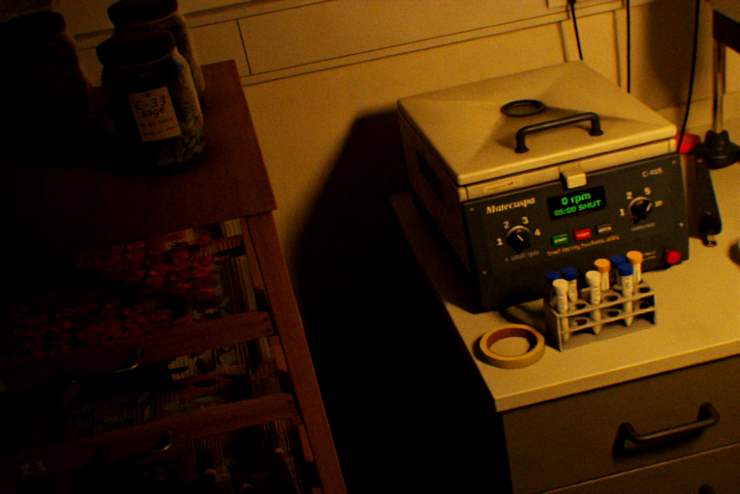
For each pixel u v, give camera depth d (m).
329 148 2.011
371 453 2.454
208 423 1.418
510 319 1.607
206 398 1.499
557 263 1.595
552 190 1.552
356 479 2.488
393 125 2.013
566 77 1.798
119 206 1.281
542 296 1.650
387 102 1.985
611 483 1.601
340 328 2.243
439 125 1.693
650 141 1.562
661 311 1.567
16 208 1.321
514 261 1.578
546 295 1.651
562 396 1.483
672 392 1.525
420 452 2.485
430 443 2.476
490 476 1.669
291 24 1.820
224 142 1.414
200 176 1.325
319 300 2.193
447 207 1.644
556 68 1.844
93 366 1.330
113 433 1.403
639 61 2.051
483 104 1.745
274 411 1.430
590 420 1.520
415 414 2.418
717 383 1.534
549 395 1.461
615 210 1.584
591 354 1.499
